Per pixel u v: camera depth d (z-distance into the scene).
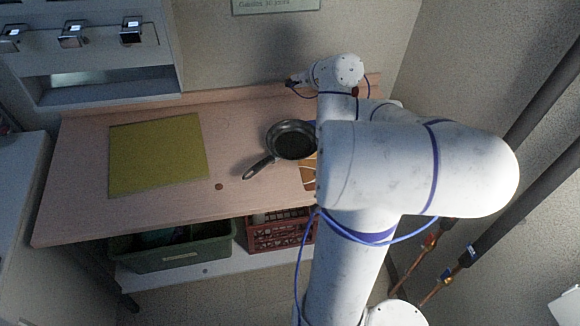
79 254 1.254
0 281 0.978
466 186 0.477
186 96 1.430
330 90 1.046
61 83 1.161
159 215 1.145
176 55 1.109
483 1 1.039
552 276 0.929
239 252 1.731
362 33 1.396
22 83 1.046
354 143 0.481
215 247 1.565
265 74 1.453
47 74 1.040
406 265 1.770
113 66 1.063
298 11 1.266
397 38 1.449
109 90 1.168
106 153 1.292
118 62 1.057
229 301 1.856
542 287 0.966
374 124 0.511
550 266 0.931
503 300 1.122
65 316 1.290
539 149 0.917
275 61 1.414
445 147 0.483
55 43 0.971
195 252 1.567
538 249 0.962
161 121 1.396
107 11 0.938
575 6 0.778
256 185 1.234
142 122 1.388
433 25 1.292
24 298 1.070
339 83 1.010
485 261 1.182
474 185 0.476
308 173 1.273
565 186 0.859
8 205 1.121
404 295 1.829
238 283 1.916
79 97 1.141
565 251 0.882
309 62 1.451
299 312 0.802
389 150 0.478
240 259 1.709
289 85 1.187
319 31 1.349
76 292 1.395
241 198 1.199
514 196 1.021
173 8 1.169
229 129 1.392
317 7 1.269
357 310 0.731
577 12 0.775
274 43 1.349
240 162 1.294
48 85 1.155
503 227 0.993
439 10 1.246
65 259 1.344
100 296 1.613
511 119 0.994
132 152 1.294
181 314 1.806
